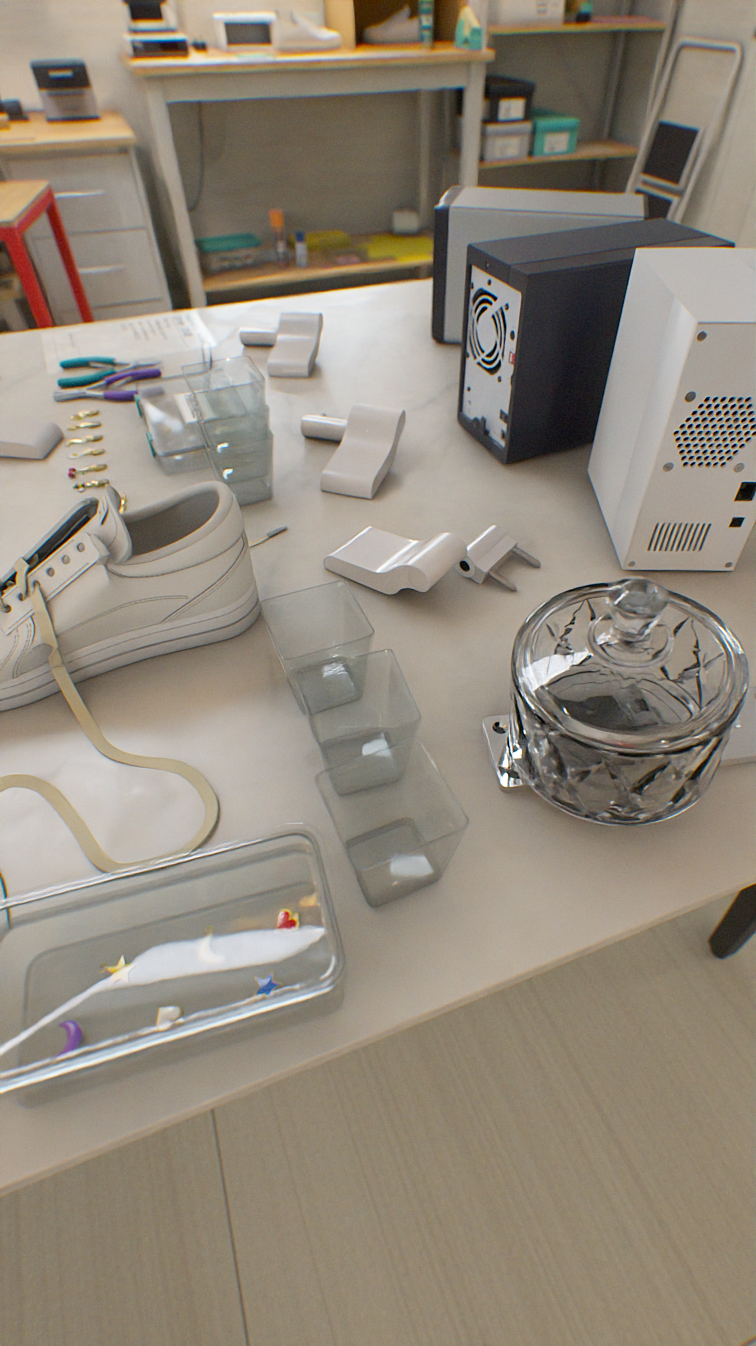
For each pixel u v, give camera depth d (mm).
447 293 808
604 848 364
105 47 2471
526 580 523
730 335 396
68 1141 275
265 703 438
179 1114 282
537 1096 936
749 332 395
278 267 2761
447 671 457
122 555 403
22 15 2345
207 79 2196
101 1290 803
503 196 777
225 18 2351
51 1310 792
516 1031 994
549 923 336
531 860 360
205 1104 284
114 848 367
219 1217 849
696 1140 899
